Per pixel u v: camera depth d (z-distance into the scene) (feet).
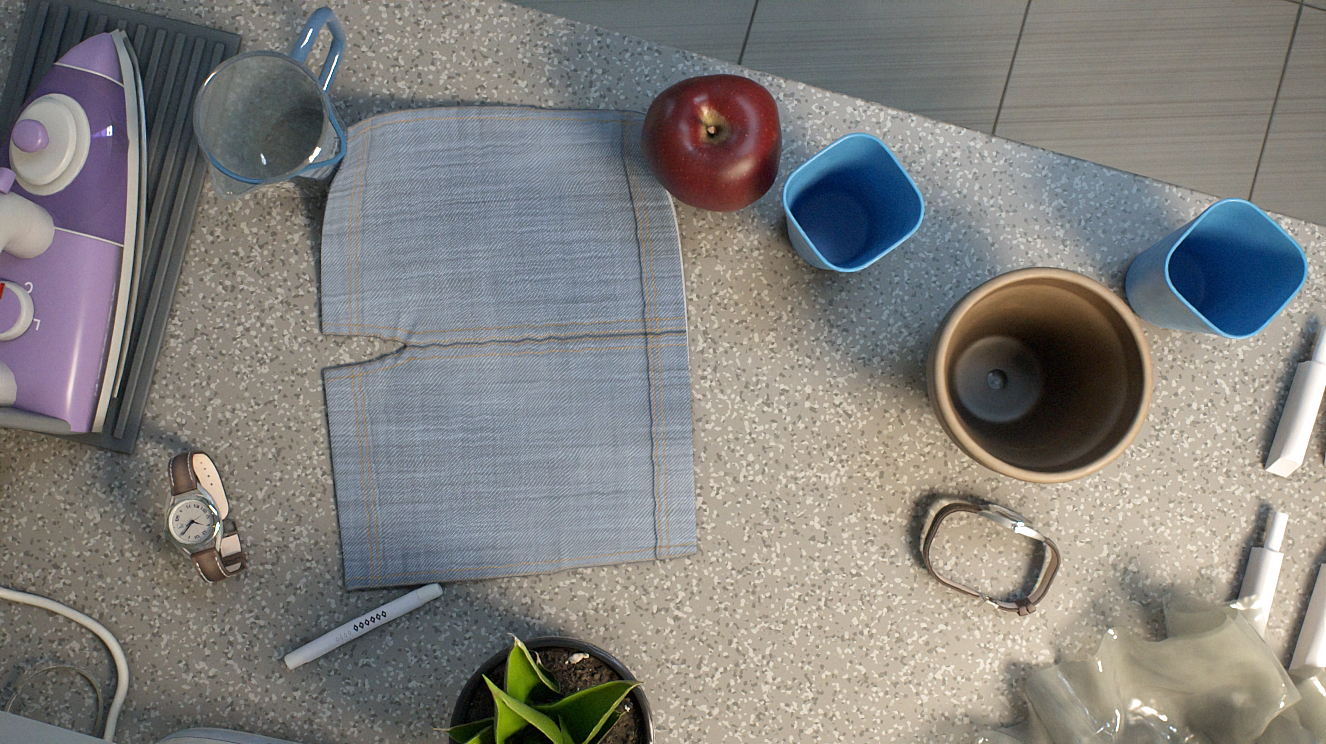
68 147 2.425
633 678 2.339
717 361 2.654
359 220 2.647
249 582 2.639
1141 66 5.689
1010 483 2.643
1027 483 2.643
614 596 2.636
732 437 2.648
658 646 2.632
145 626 2.636
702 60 2.679
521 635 2.634
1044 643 2.631
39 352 2.448
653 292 2.650
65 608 2.621
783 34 5.698
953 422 2.321
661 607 2.635
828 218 2.656
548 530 2.631
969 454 2.354
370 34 2.682
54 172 2.424
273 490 2.646
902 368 2.653
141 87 2.636
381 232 2.655
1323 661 2.565
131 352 2.644
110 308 2.525
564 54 2.680
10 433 2.652
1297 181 5.669
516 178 2.659
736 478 2.645
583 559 2.629
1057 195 2.666
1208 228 2.497
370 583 2.618
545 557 2.629
